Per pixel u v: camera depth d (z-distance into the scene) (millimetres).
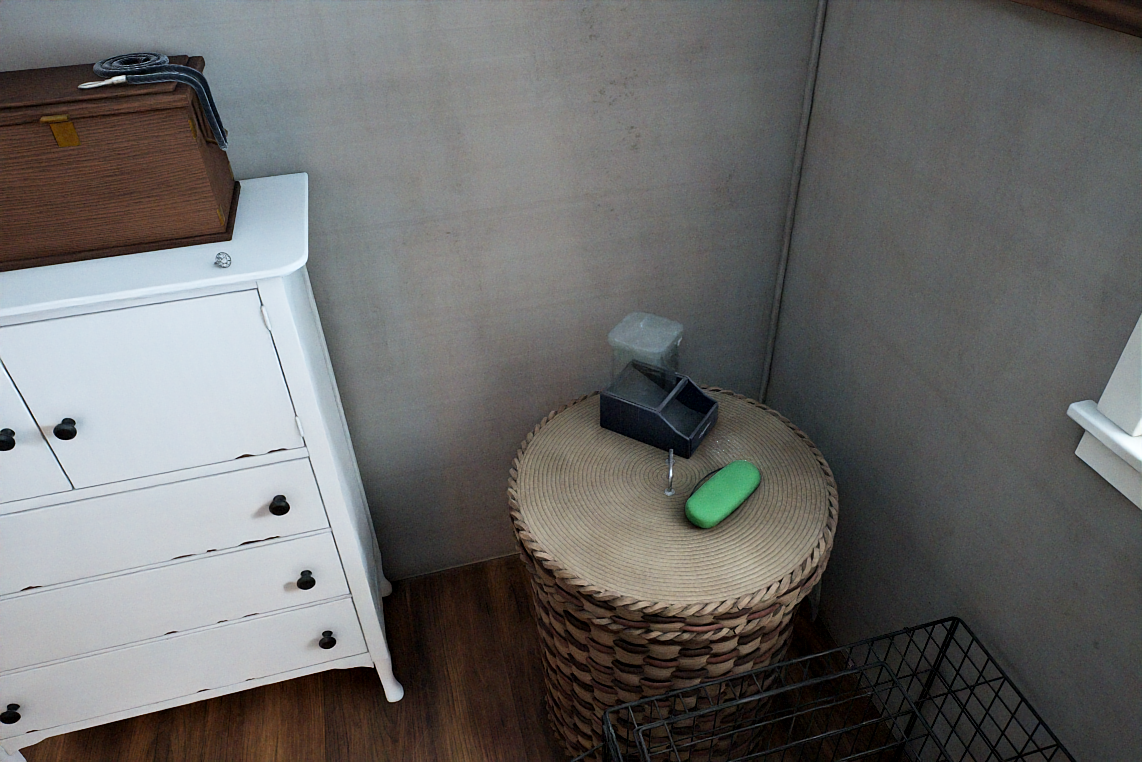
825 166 1489
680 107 1444
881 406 1452
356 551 1428
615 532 1226
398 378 1629
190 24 1169
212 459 1231
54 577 1285
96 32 1144
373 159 1354
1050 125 983
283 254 1086
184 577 1357
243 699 1728
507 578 1973
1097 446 986
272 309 1111
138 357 1101
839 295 1522
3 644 1339
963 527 1286
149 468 1211
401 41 1257
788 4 1385
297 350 1159
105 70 1041
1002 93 1047
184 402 1161
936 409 1299
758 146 1533
